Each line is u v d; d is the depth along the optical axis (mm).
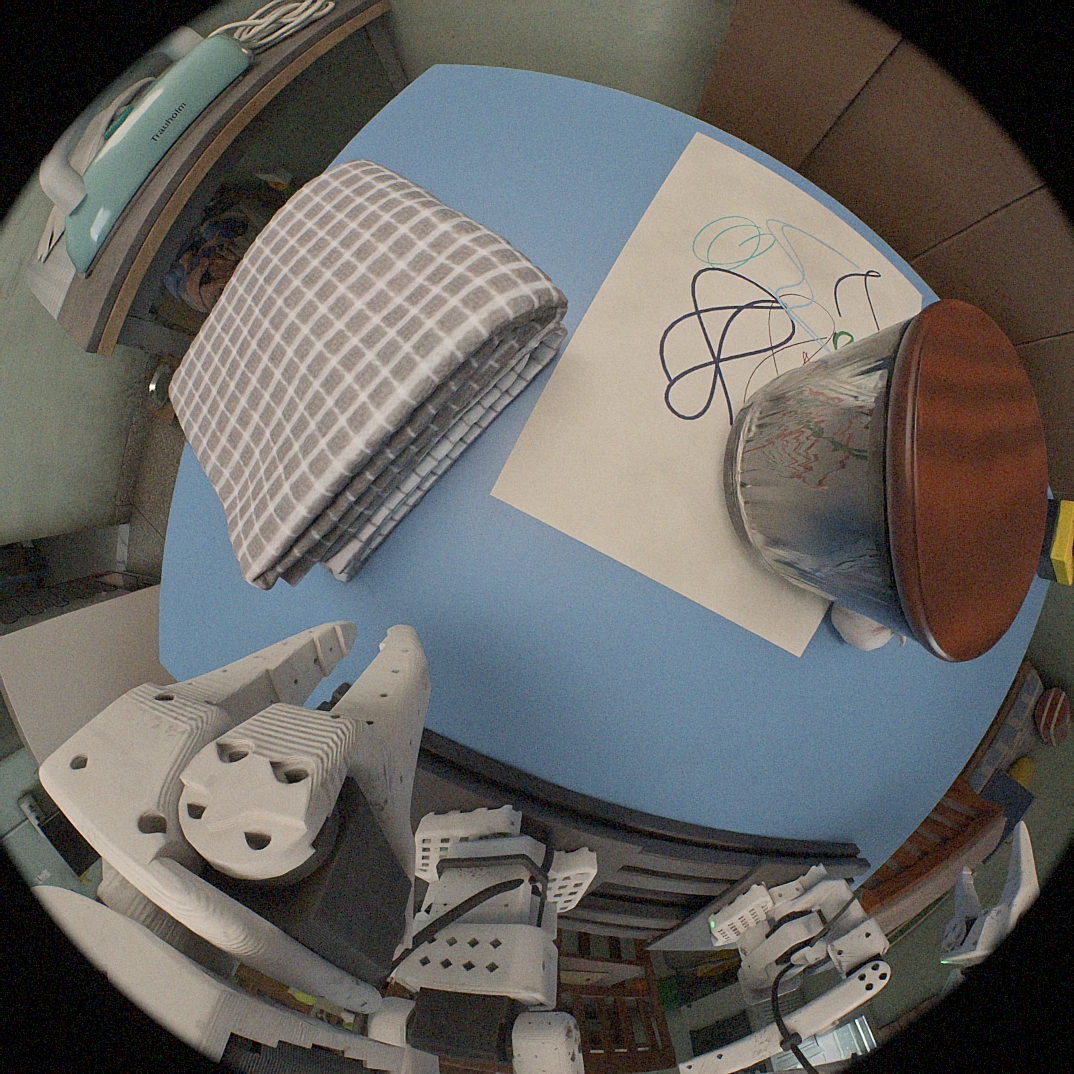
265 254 111
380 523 166
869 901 313
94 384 636
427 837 150
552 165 160
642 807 209
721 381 173
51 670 431
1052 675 432
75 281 132
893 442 60
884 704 191
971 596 57
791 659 190
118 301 150
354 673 207
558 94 148
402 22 133
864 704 192
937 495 56
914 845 399
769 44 71
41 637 415
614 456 182
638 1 83
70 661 517
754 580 185
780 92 113
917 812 206
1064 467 146
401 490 162
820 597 184
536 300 112
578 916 183
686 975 1293
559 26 136
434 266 112
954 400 52
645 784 206
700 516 183
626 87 204
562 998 1395
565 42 158
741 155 148
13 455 365
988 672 181
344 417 115
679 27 102
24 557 1040
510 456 185
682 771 204
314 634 94
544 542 190
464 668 201
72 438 619
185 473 198
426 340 108
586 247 168
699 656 193
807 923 120
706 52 120
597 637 194
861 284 155
